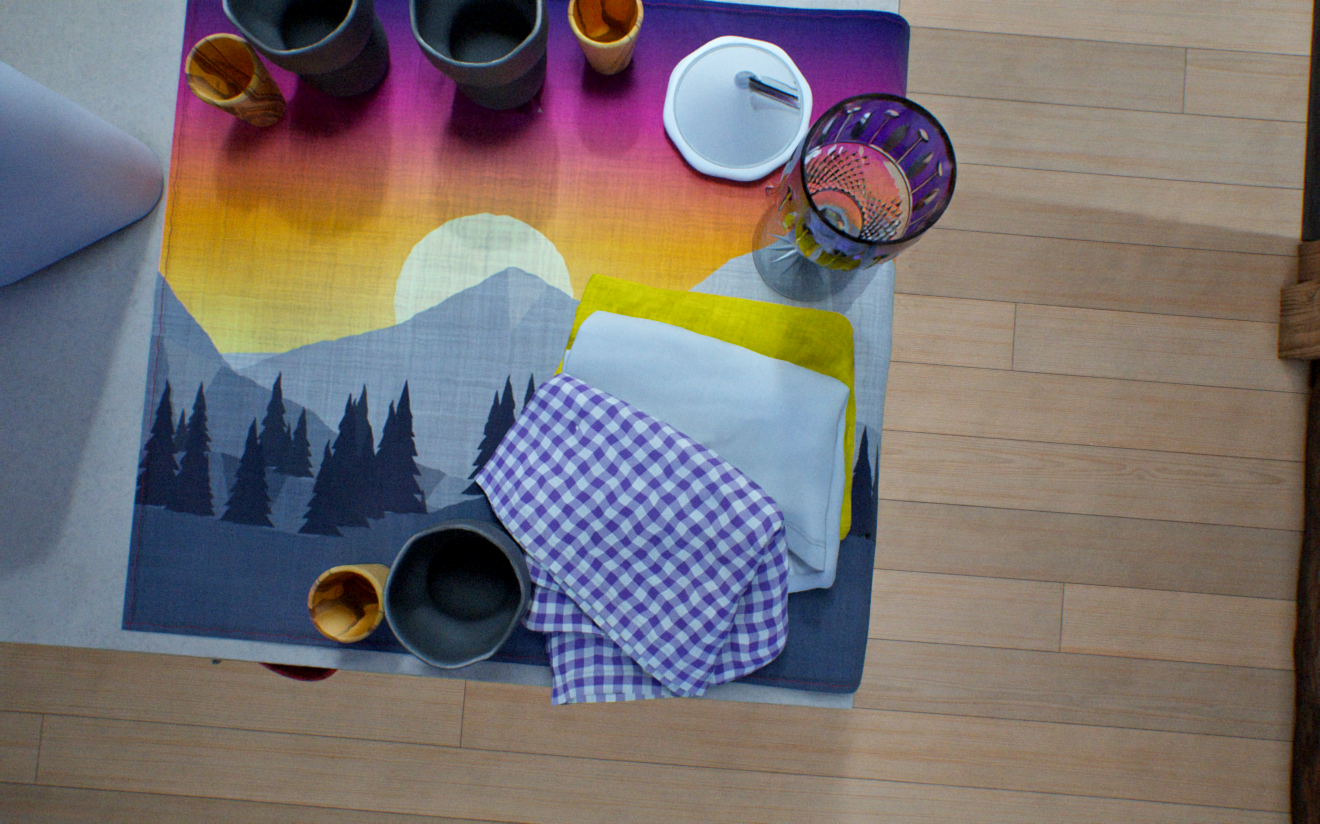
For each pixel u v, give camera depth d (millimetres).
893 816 1466
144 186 566
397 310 580
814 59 588
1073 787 1468
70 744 1472
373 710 1475
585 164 587
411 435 579
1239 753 1470
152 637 575
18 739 1473
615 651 561
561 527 535
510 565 524
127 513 578
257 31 524
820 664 567
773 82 554
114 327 584
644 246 584
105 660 1478
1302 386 1497
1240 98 1519
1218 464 1492
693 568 533
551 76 589
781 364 535
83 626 575
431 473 578
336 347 581
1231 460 1492
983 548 1486
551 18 591
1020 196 1512
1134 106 1519
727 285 583
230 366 581
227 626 574
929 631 1480
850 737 1472
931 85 1521
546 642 566
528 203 586
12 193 489
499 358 581
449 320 581
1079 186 1513
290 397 580
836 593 570
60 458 580
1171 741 1471
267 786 1469
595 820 1466
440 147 588
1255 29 1525
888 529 1487
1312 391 1478
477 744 1472
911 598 1482
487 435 579
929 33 1525
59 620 575
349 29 496
